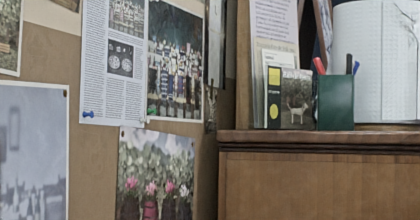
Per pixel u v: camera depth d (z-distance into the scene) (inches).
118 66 44.15
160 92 49.79
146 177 47.69
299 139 54.07
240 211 56.17
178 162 52.54
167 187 50.78
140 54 46.90
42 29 36.83
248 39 60.18
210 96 58.47
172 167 51.56
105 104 42.69
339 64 61.15
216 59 59.82
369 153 53.21
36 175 36.27
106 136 42.87
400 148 52.22
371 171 53.28
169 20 51.21
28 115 35.64
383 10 58.97
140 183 46.88
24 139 35.35
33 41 36.11
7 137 34.12
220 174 56.75
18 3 34.81
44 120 36.91
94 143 41.58
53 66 37.73
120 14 44.37
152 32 48.64
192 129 55.16
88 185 40.96
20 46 34.98
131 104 45.76
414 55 58.77
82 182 40.36
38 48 36.50
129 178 45.44
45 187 36.98
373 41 59.10
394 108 58.53
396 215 52.58
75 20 39.73
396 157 52.72
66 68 38.87
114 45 43.68
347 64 56.93
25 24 35.50
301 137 54.04
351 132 52.98
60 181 38.25
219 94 60.65
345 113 56.36
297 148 54.94
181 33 53.19
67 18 38.98
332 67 66.13
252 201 55.92
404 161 52.54
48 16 37.33
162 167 50.00
